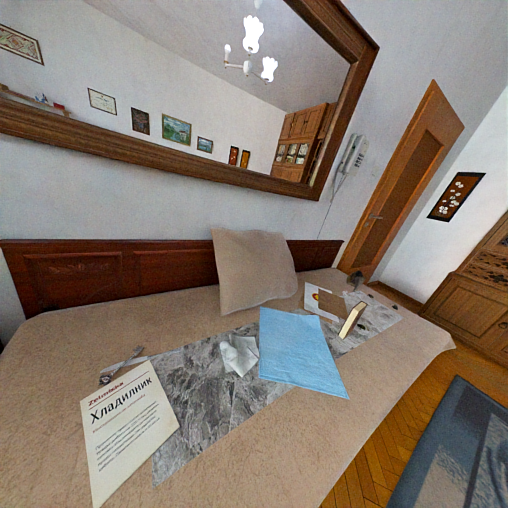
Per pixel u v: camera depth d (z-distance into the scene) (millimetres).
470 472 945
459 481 903
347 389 626
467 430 1116
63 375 502
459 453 1002
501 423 1212
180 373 553
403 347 881
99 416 441
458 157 2114
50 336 584
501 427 1189
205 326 726
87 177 619
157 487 373
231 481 397
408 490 828
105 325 648
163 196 753
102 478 369
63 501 347
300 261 1408
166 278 875
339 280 1411
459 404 1251
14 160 537
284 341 742
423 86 1286
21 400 448
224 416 485
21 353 533
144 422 443
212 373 571
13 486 353
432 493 841
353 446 506
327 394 595
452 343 1094
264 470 420
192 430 450
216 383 549
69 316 654
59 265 648
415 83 1234
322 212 1350
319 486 427
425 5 1011
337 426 526
